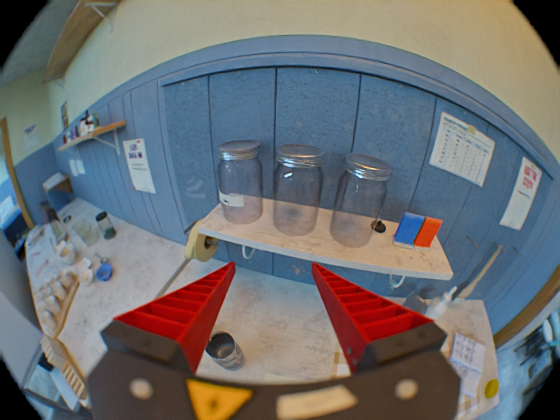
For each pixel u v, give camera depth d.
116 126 0.412
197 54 0.293
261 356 0.365
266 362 0.352
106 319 0.347
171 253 0.632
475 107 0.171
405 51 0.195
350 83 0.256
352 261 0.277
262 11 0.216
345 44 0.227
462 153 0.237
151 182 0.548
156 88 0.358
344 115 0.291
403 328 0.071
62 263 0.449
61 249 0.491
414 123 0.253
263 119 0.335
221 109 0.343
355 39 0.217
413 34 0.165
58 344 0.158
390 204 0.351
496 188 0.227
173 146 0.424
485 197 0.251
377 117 0.273
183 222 0.603
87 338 0.261
